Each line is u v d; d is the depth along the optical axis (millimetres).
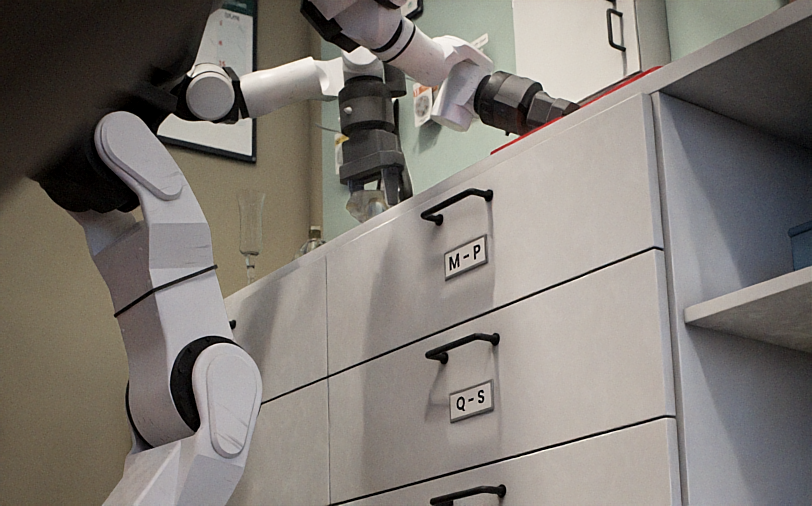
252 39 3153
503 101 2093
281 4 3232
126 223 1975
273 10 3215
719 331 1644
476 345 1873
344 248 2159
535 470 1758
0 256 2727
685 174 1653
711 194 1677
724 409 1627
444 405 1921
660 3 2252
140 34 226
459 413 1889
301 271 2259
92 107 253
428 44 2044
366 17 1952
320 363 2190
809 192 1802
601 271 1684
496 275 1849
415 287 1997
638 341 1625
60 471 2740
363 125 2232
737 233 1695
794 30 1492
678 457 1583
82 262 2833
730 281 1671
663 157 1636
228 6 3126
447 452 1908
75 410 2778
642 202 1633
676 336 1601
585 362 1697
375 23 1955
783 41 1519
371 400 2067
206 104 2192
